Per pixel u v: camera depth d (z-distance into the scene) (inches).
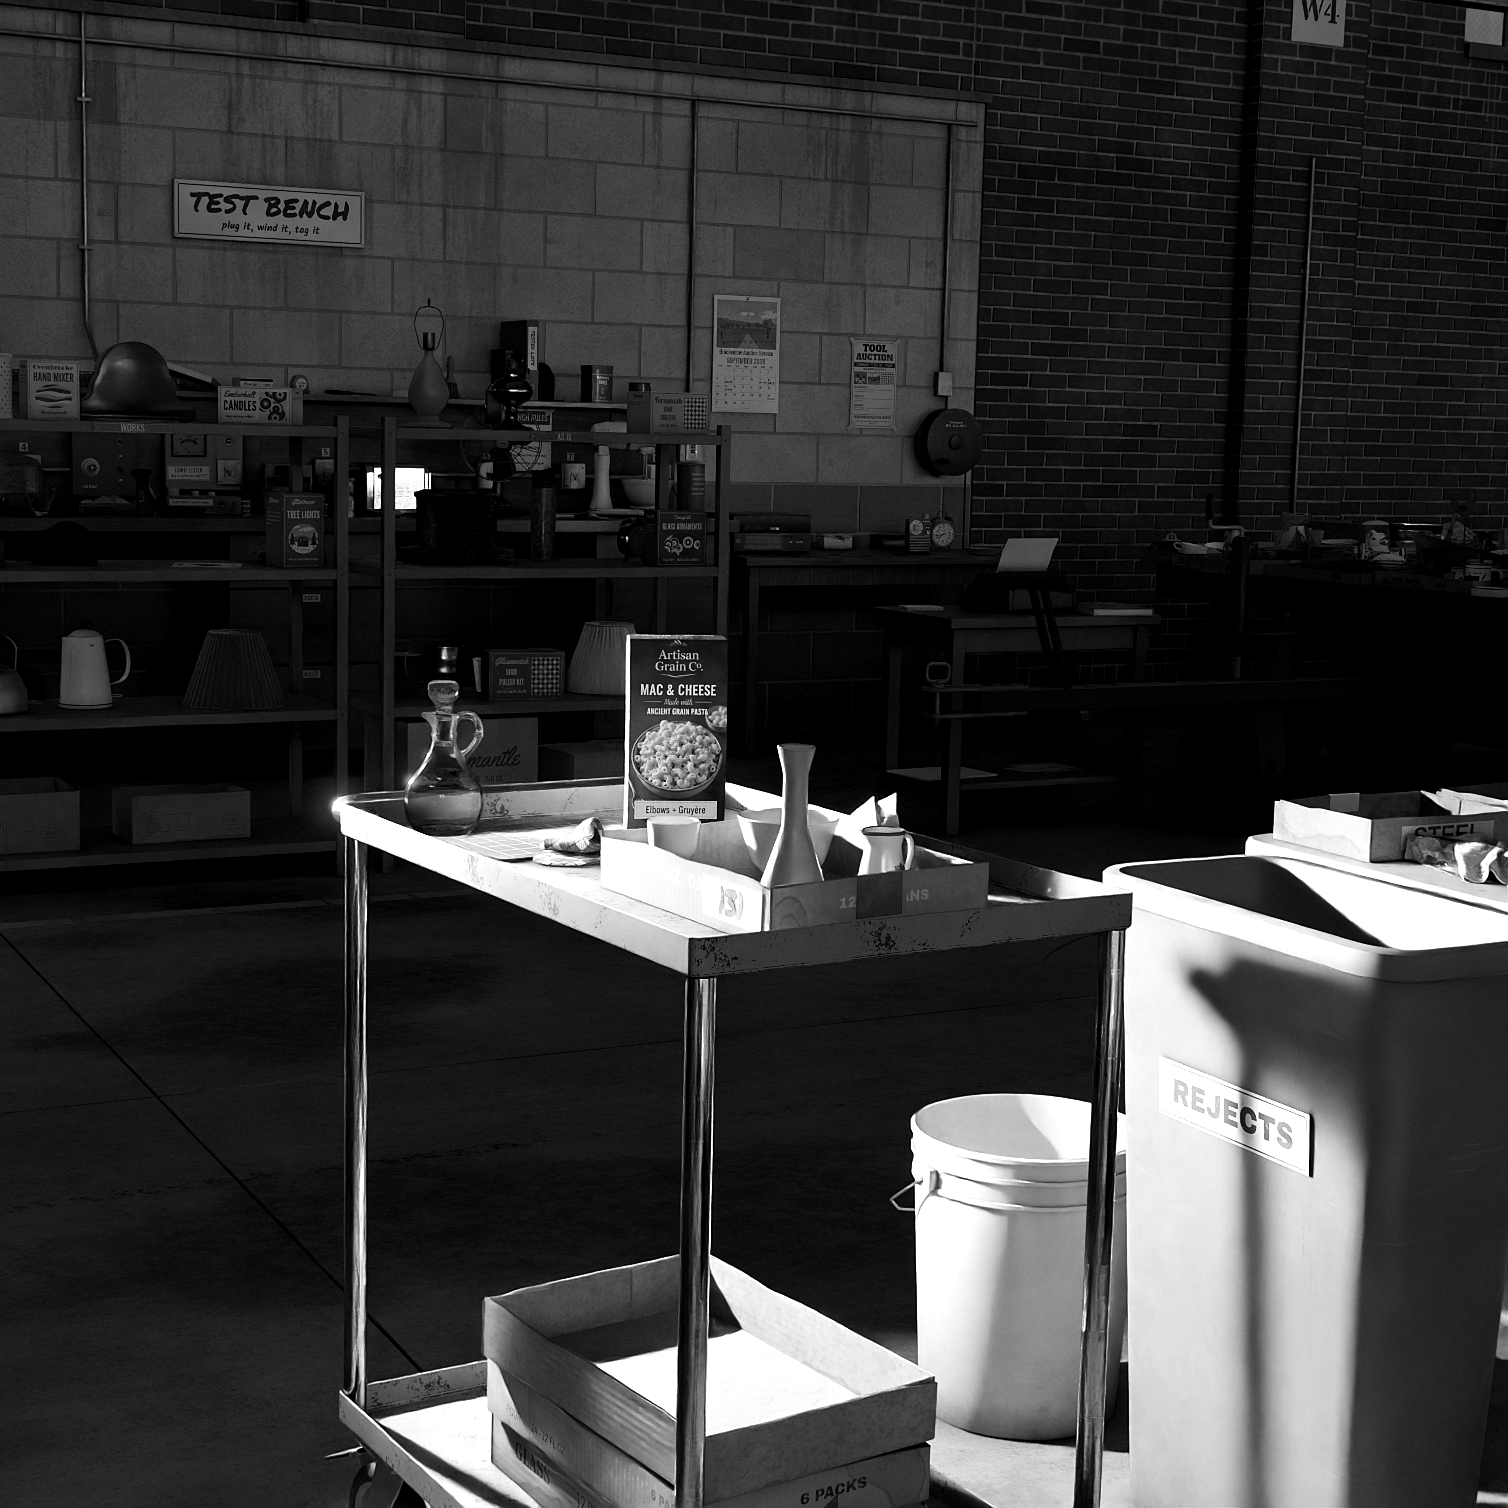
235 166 338.32
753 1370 95.97
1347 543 333.99
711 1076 76.14
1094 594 421.36
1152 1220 107.82
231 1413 119.57
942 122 389.37
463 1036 193.22
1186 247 420.85
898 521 396.27
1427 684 302.40
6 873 255.77
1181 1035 104.82
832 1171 160.65
